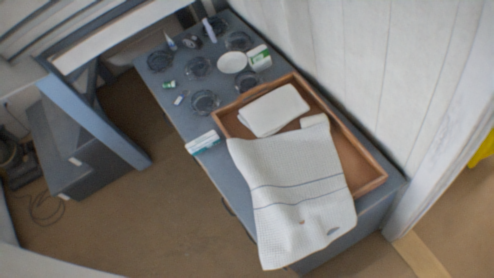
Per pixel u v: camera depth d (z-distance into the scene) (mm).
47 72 1327
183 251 1892
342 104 1206
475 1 433
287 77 1279
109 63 2472
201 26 1550
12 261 389
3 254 379
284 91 1259
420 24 598
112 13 1272
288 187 1120
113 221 2055
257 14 1345
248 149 1189
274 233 1065
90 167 2000
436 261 1587
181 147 2201
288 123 1230
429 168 881
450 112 658
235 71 1367
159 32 2487
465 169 1777
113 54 2435
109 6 1253
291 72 1277
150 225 2000
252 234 1087
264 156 1187
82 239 2036
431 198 1083
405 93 806
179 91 1401
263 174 1125
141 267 1889
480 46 470
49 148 2134
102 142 1869
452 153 737
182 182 2089
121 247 1967
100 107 1906
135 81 2534
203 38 1512
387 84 856
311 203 1047
